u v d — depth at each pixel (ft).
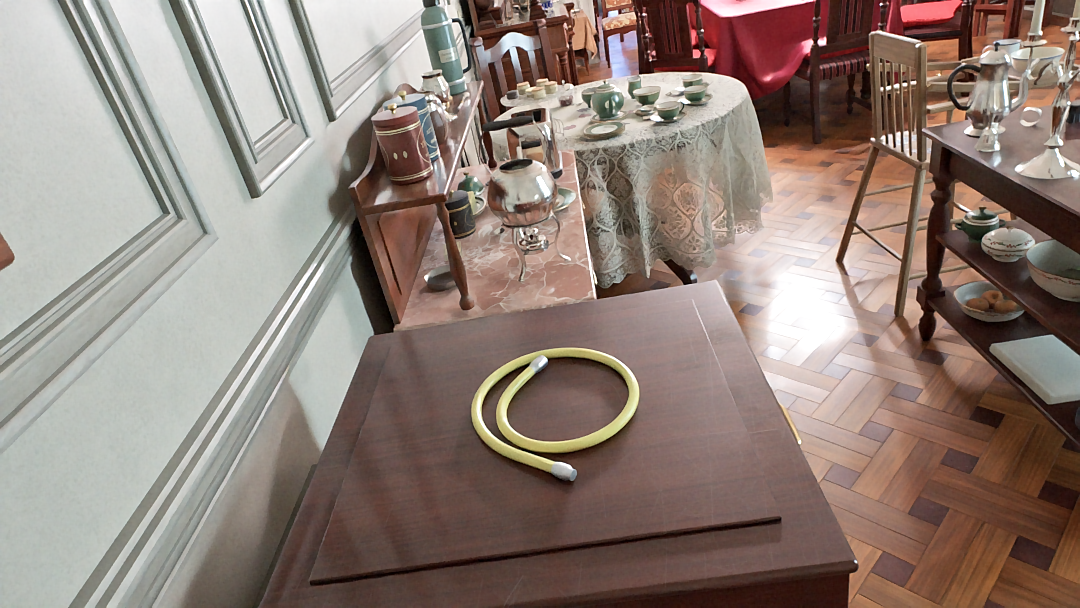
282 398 3.514
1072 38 5.218
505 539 2.206
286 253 3.827
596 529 2.175
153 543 2.290
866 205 11.463
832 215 11.368
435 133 5.452
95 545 2.170
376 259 4.753
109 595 2.098
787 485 2.215
